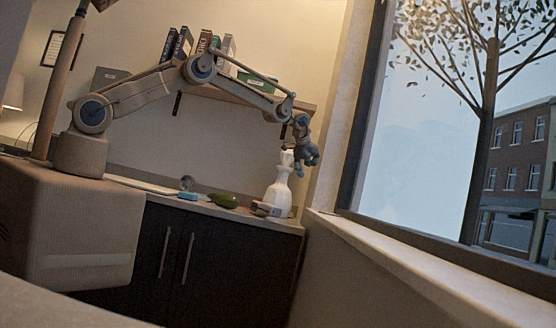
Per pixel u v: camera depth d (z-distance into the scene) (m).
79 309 0.232
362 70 1.472
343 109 1.462
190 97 1.734
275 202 1.496
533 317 0.205
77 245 0.753
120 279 0.886
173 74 1.049
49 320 0.200
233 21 1.758
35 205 0.650
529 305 0.245
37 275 0.663
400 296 0.416
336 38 1.779
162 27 1.740
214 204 1.442
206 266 1.267
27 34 1.701
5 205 0.727
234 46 1.675
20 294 0.219
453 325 0.285
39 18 1.708
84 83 1.710
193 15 1.749
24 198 0.672
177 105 1.723
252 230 1.279
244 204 1.714
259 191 1.733
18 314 0.191
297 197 1.741
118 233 0.861
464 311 0.244
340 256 0.773
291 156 1.547
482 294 0.267
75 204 0.735
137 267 1.254
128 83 0.930
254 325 1.267
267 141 1.744
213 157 1.729
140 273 1.254
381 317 0.456
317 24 1.778
